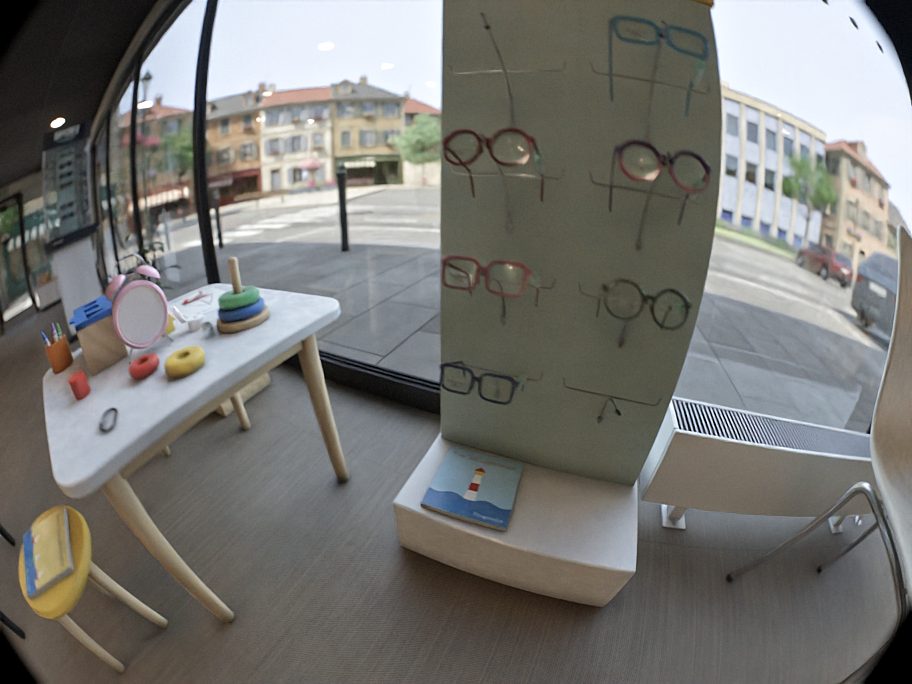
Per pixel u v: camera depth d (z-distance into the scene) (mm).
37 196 1885
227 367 396
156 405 304
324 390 673
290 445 893
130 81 1435
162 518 566
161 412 294
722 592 416
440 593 536
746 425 503
